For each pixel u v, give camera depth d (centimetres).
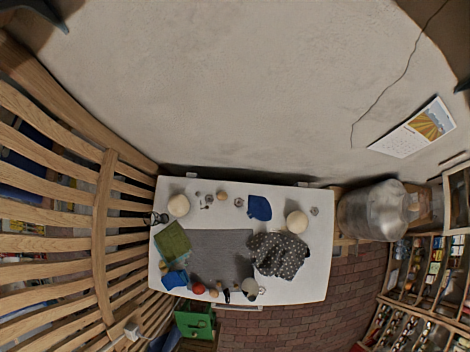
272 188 75.7
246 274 66.5
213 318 120.7
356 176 79.8
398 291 109.1
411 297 75.1
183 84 29.6
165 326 92.2
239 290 64.7
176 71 25.7
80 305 23.6
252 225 71.8
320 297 63.4
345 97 27.4
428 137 24.3
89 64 17.1
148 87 29.2
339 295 135.9
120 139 53.6
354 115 31.9
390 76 16.3
